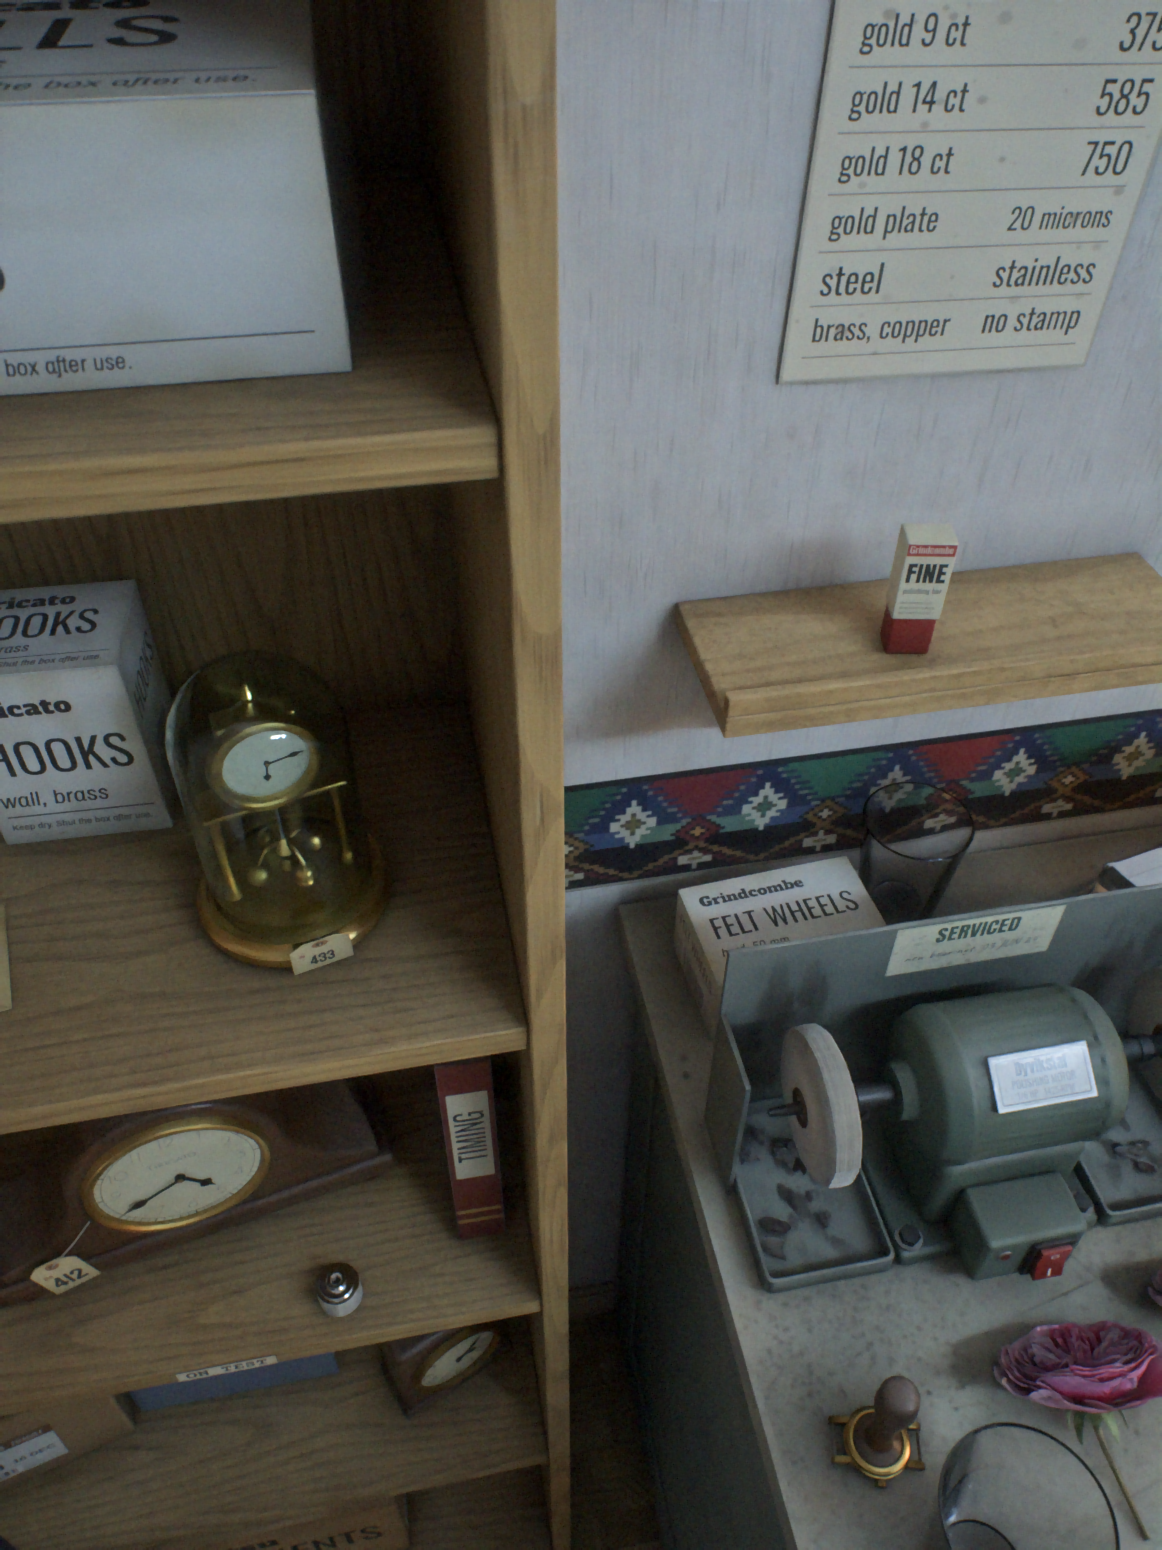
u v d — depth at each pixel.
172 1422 1.140
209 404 0.407
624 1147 1.366
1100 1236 0.836
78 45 0.403
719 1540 1.072
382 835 0.742
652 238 0.666
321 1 0.547
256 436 0.391
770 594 0.848
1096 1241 0.834
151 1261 0.899
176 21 0.431
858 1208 0.846
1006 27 0.624
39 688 0.658
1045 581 0.862
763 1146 0.881
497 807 0.660
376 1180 0.948
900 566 0.754
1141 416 0.813
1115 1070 0.742
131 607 0.699
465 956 0.674
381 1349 1.123
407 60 0.570
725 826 1.019
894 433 0.784
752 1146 0.881
